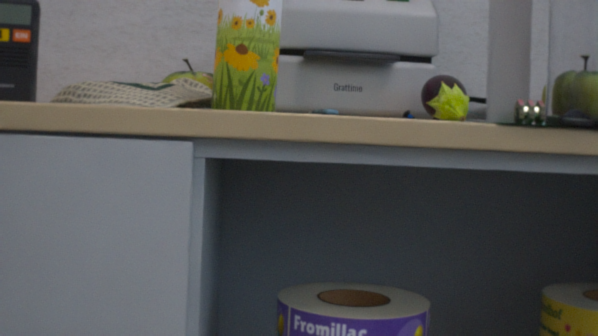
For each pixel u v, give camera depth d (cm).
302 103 70.2
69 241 57.4
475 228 103.4
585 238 104.7
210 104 70.2
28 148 57.0
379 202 102.3
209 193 68.2
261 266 101.4
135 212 57.7
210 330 80.0
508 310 104.1
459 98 62.3
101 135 59.1
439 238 103.1
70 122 57.0
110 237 57.7
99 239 57.6
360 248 102.3
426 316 69.2
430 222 102.9
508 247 103.8
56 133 58.9
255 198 101.0
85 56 99.9
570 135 59.9
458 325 103.7
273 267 101.5
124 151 57.5
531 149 59.7
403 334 66.1
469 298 103.7
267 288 101.5
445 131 59.1
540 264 104.3
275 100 63.4
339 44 70.3
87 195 57.4
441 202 102.9
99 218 57.6
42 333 57.5
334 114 64.0
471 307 103.7
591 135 60.1
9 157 56.9
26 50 66.1
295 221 101.5
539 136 59.7
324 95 70.4
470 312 103.7
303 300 71.1
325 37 70.2
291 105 70.2
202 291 63.3
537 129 59.7
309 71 70.2
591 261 104.8
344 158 60.6
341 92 70.5
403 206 102.5
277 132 58.2
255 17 60.6
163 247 58.0
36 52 66.8
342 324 65.0
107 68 100.2
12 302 57.3
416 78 71.0
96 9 99.8
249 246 101.2
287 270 101.6
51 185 57.2
